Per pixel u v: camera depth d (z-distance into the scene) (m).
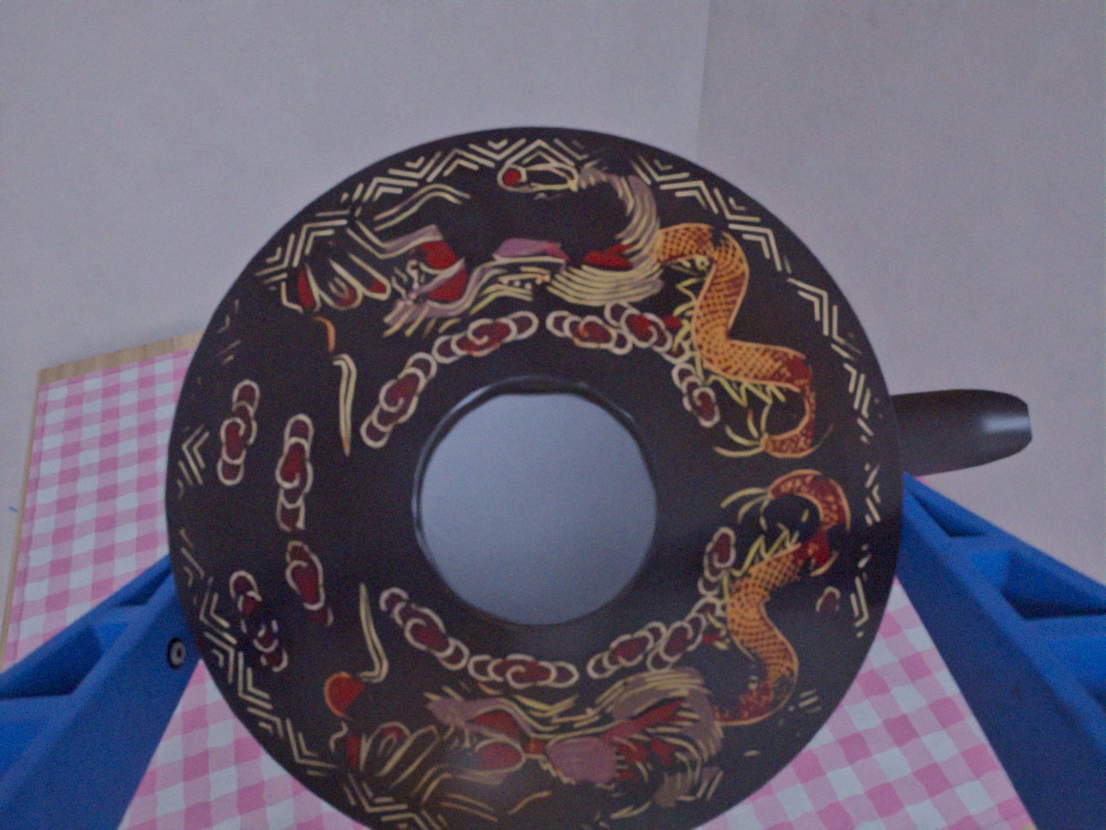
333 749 0.090
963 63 0.497
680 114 0.839
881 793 0.480
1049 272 0.478
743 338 0.088
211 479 0.091
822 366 0.092
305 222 0.094
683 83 0.816
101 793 0.077
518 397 0.068
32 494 0.666
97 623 0.089
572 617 0.068
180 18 0.630
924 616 0.090
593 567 0.068
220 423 0.091
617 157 0.094
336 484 0.081
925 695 0.519
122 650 0.084
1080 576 0.079
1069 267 0.464
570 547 0.068
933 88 0.526
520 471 0.068
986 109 0.490
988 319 0.535
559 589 0.068
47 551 0.626
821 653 0.092
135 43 0.632
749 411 0.085
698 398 0.081
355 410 0.082
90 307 0.770
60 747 0.072
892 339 0.639
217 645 0.091
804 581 0.089
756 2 0.691
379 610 0.080
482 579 0.068
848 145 0.626
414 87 0.729
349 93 0.713
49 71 0.625
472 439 0.068
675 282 0.087
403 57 0.707
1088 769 0.061
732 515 0.081
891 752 0.496
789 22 0.655
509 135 0.095
